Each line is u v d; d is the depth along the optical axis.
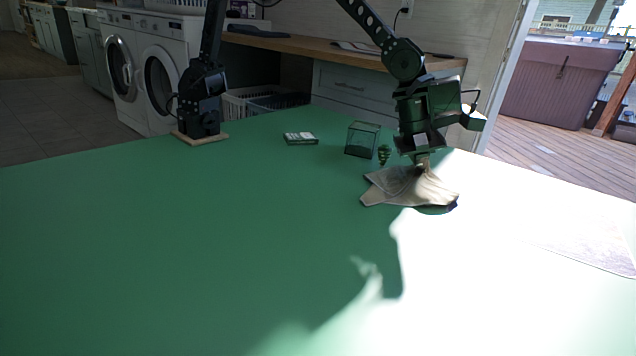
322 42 1.739
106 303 0.397
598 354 0.386
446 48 1.591
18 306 0.384
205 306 0.404
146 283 0.430
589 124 4.095
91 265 0.451
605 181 2.654
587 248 0.575
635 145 3.628
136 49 2.324
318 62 1.413
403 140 0.679
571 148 3.359
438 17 1.576
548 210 0.687
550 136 3.689
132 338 0.359
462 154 0.950
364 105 1.317
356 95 1.339
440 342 0.384
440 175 0.807
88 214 0.555
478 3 1.448
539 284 0.485
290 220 0.584
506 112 4.375
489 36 1.456
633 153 3.365
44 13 5.209
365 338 0.381
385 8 1.741
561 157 3.090
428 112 0.624
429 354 0.369
